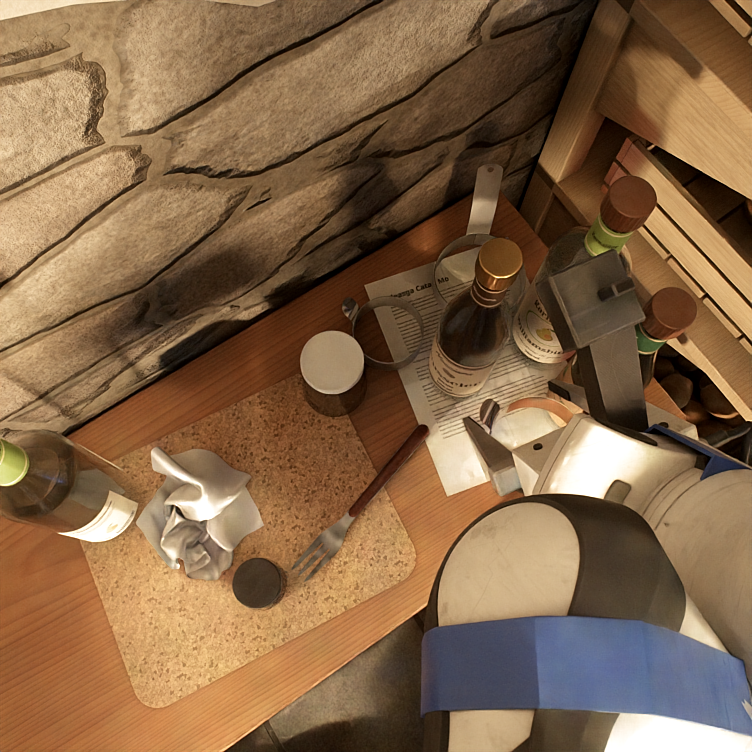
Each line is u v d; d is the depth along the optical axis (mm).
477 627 248
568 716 219
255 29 454
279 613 700
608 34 666
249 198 605
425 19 545
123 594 705
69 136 438
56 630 696
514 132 801
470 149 772
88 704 676
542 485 368
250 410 764
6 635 695
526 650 233
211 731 669
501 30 618
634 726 232
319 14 476
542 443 467
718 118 619
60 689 680
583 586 240
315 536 723
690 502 340
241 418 761
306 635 695
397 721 1577
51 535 725
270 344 790
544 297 393
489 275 521
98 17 383
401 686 1599
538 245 829
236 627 695
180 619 698
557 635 231
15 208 461
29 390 654
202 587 707
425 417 764
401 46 555
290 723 1575
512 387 775
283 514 730
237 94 493
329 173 646
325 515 729
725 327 819
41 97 404
